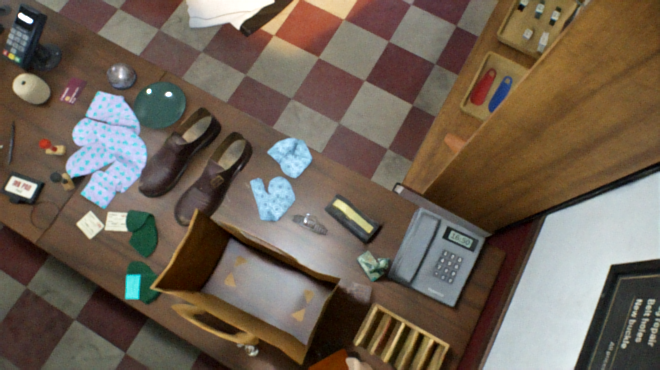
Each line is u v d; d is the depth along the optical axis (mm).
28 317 1906
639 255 608
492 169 931
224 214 1142
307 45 2360
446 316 1080
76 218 1128
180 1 2425
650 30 454
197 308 754
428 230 1047
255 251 1115
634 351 511
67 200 1143
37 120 1207
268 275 1098
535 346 756
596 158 703
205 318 1063
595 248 733
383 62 2341
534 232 1007
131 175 1162
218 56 2324
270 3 2420
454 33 2409
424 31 2407
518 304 915
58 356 1863
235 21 2387
